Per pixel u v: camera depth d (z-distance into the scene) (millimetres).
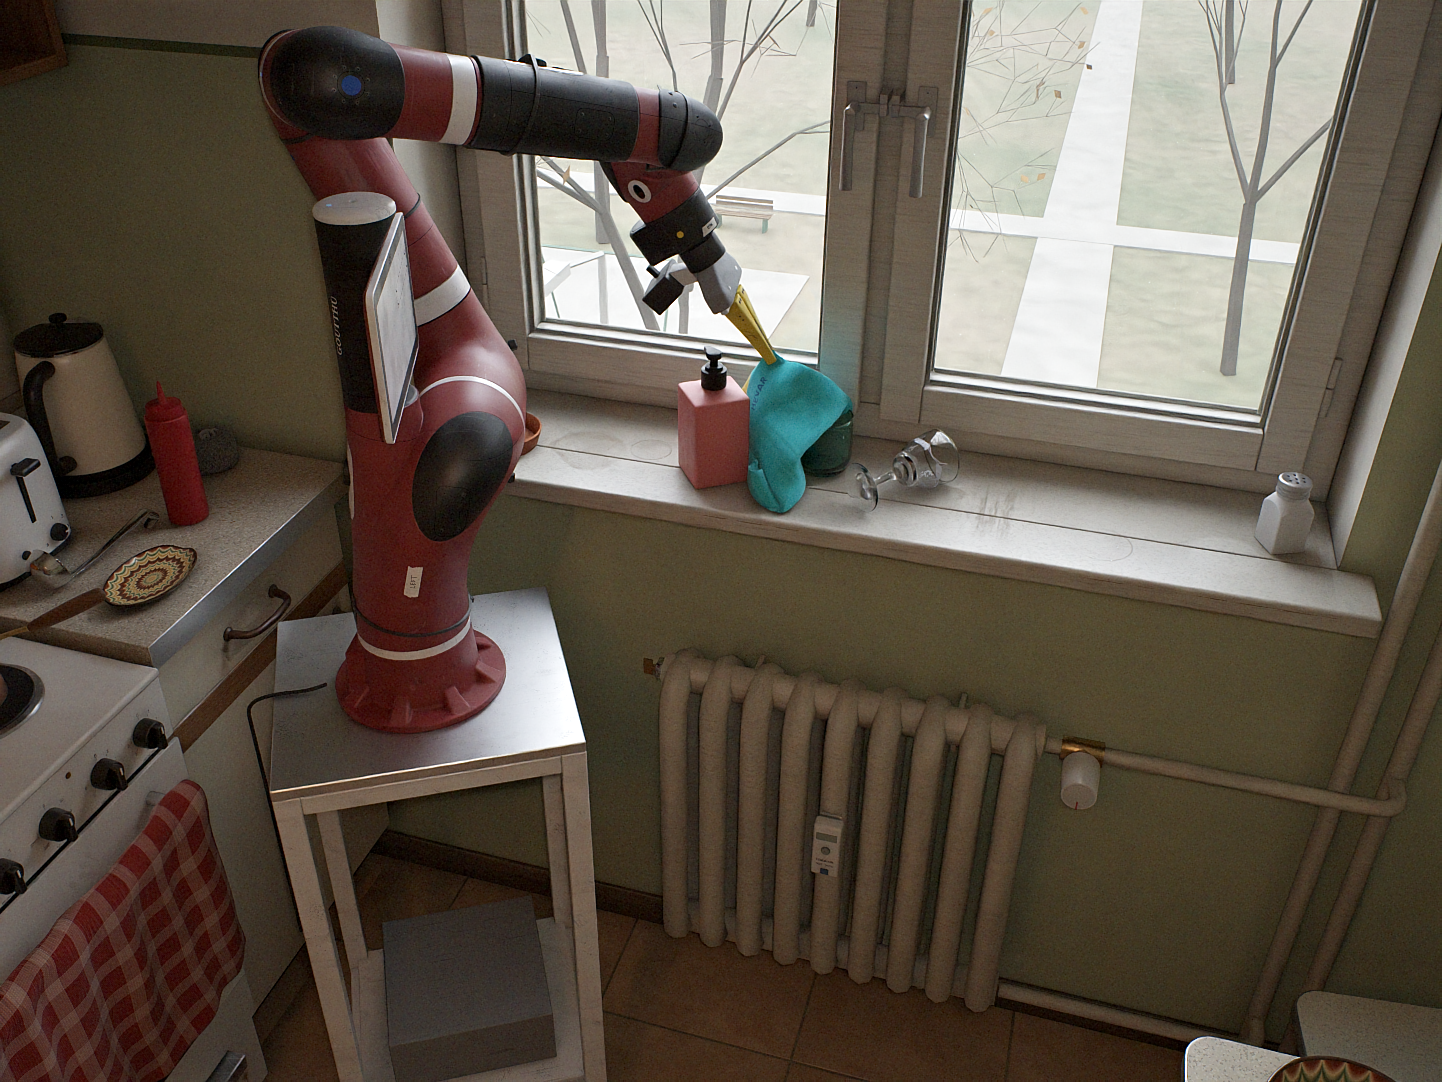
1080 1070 2062
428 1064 1844
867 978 1985
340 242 1284
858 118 1628
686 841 1963
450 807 2336
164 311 1940
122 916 1459
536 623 1729
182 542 1774
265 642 1888
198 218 1834
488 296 1928
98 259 1926
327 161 1433
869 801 1791
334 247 1289
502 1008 1859
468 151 1840
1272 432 1682
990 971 1895
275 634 1910
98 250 1917
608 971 2222
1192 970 2012
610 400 1986
